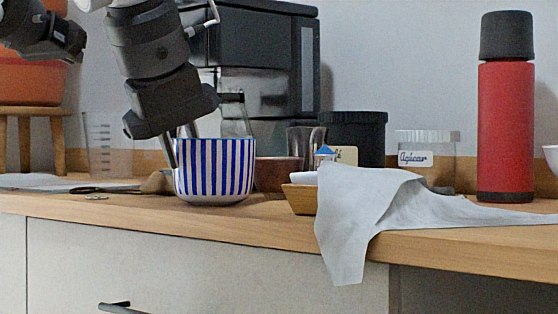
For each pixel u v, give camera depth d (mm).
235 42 1228
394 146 1381
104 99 1932
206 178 1020
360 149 1246
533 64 1102
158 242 1027
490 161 1101
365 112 1244
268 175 1125
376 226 786
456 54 1299
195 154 1020
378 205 819
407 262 754
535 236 738
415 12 1349
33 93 1682
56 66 1714
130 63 935
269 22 1282
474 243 707
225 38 1212
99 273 1113
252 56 1255
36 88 1685
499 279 961
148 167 1803
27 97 1676
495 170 1097
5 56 1646
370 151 1252
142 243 1049
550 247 665
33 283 1226
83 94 1989
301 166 1144
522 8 1223
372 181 849
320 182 863
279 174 1123
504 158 1091
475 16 1275
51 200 1153
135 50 923
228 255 942
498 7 1249
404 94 1366
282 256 886
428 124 1336
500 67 1090
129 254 1067
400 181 855
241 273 928
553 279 660
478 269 705
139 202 1094
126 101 1875
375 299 803
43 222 1205
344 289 829
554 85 1191
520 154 1091
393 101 1381
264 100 1372
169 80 958
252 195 1229
